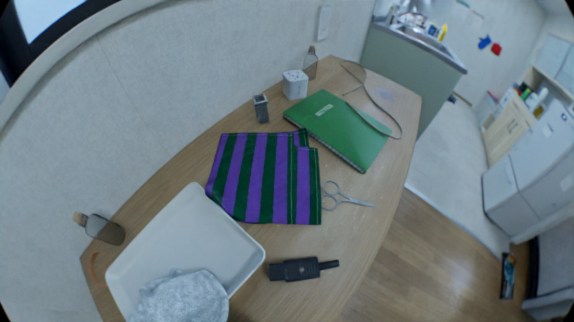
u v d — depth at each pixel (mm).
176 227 221
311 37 452
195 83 264
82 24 63
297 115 354
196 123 316
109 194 203
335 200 257
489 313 377
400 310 616
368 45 875
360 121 351
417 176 1136
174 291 134
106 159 180
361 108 398
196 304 133
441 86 715
